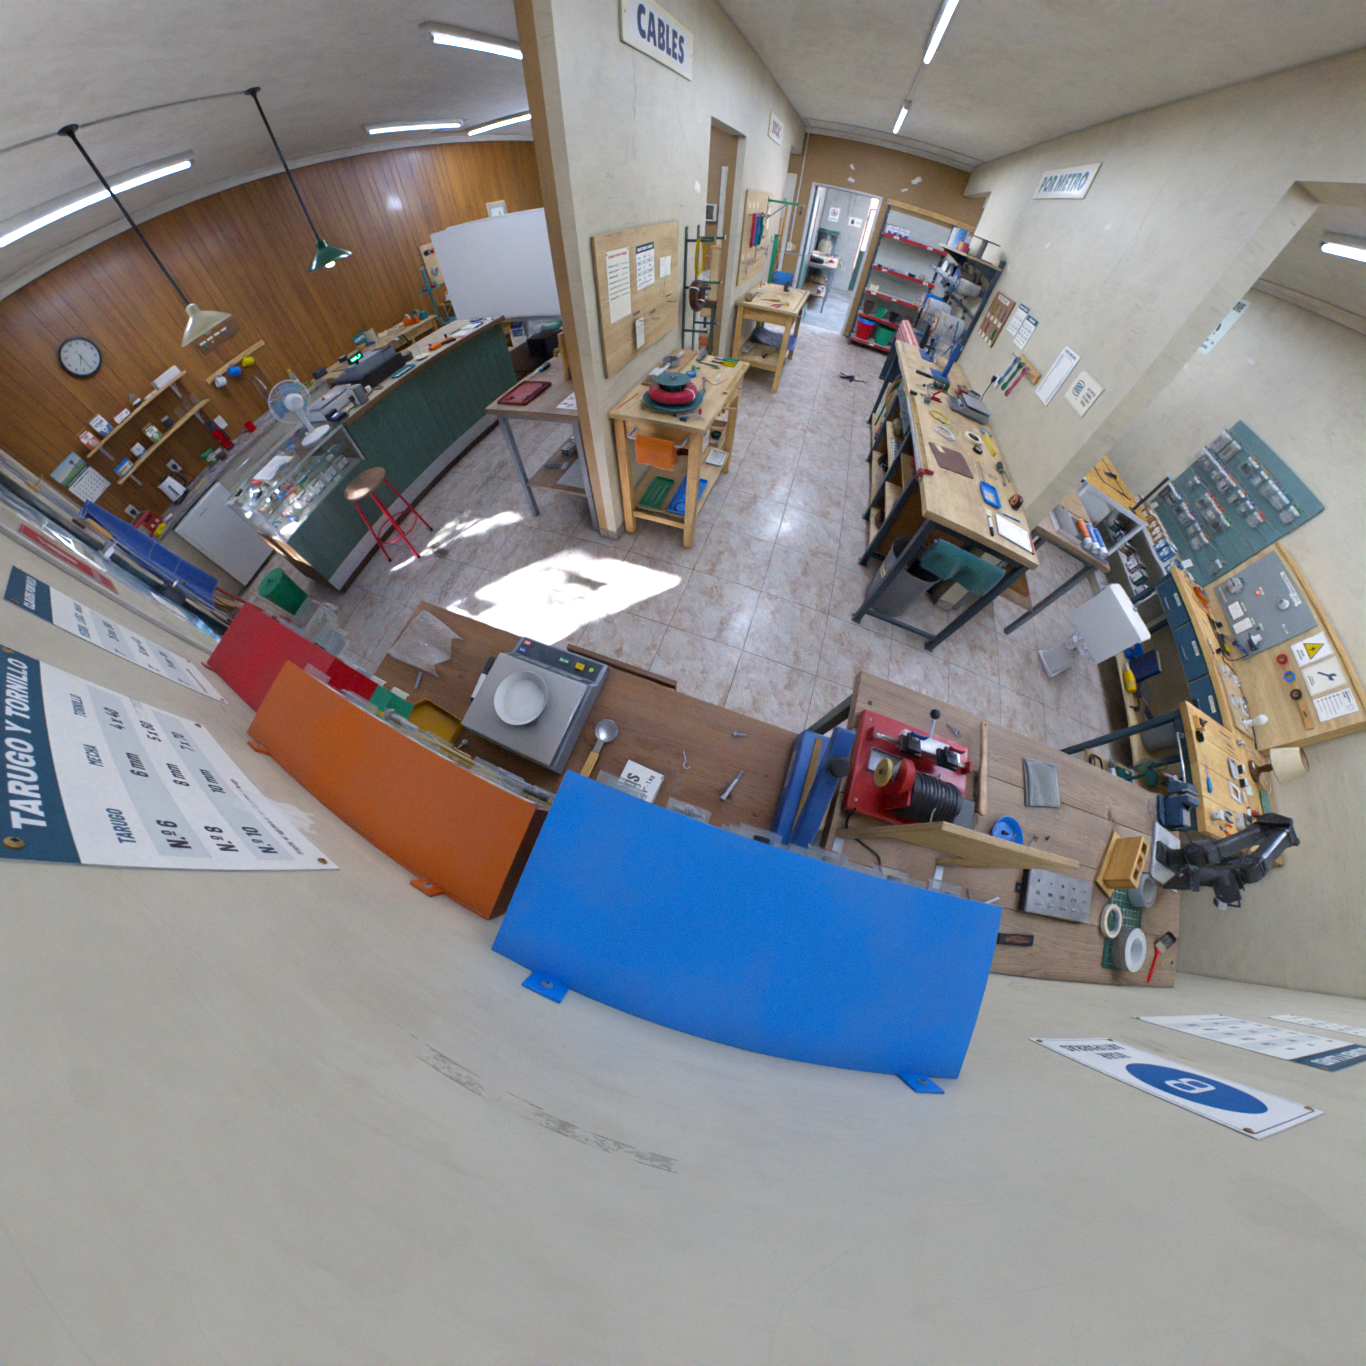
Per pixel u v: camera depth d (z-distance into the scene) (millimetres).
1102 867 678
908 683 1914
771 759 857
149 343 911
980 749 829
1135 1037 200
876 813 763
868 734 827
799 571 2213
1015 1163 73
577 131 514
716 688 1897
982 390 1798
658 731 883
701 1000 205
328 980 104
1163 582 1420
